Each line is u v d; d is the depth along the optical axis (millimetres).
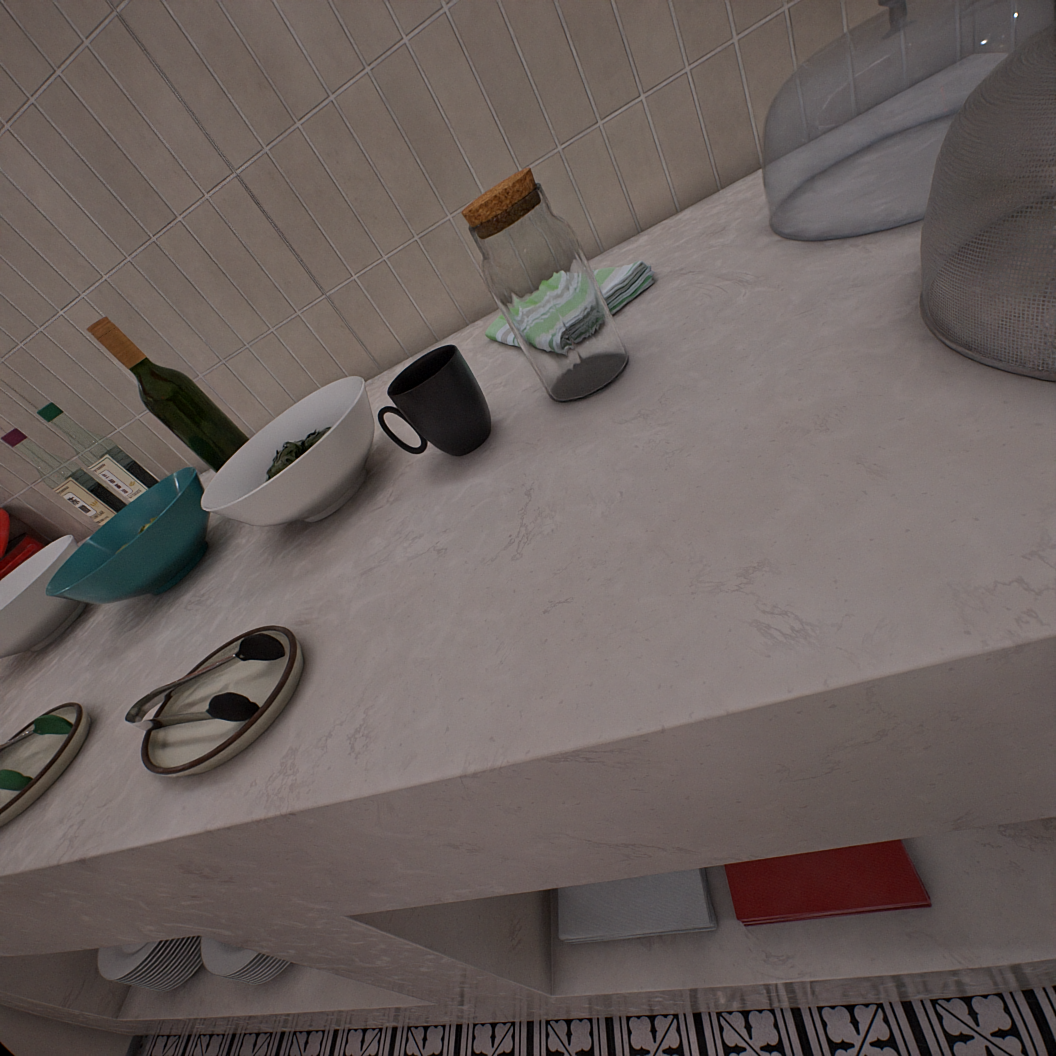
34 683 729
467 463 555
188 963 1009
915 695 232
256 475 697
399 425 742
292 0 676
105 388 1037
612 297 645
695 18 681
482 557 424
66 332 963
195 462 1145
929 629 227
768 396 393
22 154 787
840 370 374
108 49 709
